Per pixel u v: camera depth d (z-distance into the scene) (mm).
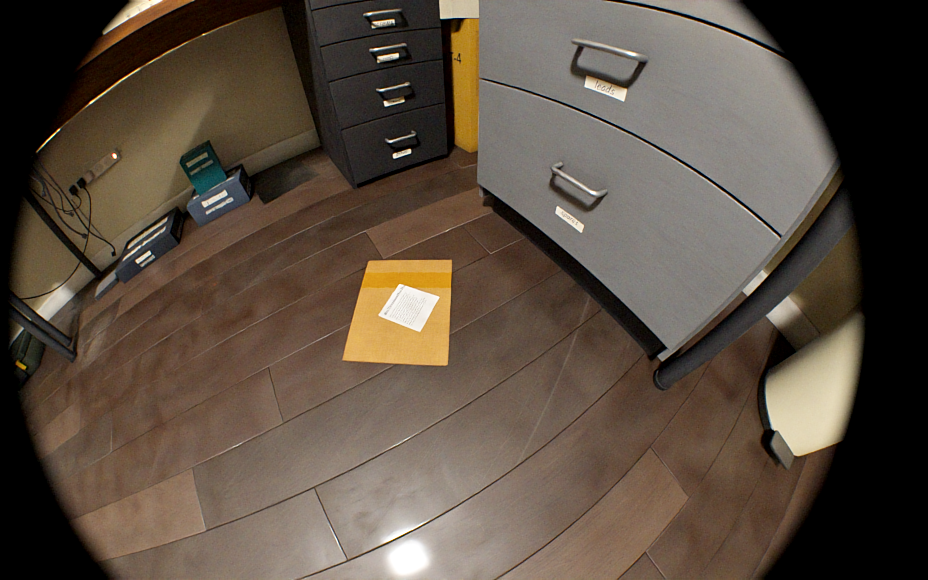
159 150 801
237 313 646
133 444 423
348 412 490
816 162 104
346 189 949
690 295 325
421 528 367
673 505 328
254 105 942
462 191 883
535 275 655
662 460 380
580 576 292
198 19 397
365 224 811
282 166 1159
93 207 710
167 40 421
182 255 836
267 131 1062
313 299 655
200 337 607
